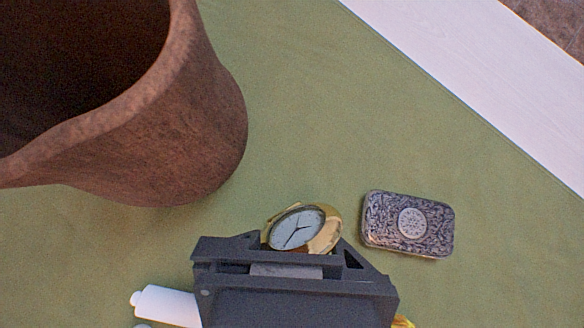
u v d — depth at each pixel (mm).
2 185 77
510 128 303
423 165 282
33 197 240
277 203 259
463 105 302
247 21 300
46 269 228
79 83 172
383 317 134
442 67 312
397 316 212
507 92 313
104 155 94
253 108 278
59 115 157
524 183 288
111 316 225
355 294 126
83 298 226
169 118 102
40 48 137
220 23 296
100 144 87
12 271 225
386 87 298
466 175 284
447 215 253
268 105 280
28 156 77
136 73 209
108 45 170
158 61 91
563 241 278
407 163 281
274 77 288
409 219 248
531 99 314
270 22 302
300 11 309
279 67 291
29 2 122
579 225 284
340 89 292
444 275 259
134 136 94
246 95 280
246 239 156
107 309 226
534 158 297
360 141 281
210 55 121
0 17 115
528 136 303
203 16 296
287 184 264
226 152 170
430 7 329
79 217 240
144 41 178
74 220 239
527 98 314
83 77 173
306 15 309
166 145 114
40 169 81
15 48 126
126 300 229
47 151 79
